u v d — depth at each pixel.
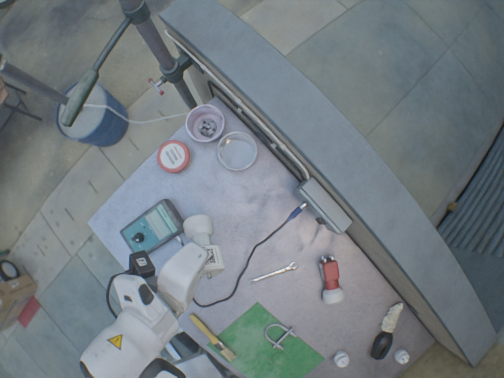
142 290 0.405
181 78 0.725
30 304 1.564
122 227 0.813
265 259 0.810
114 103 1.381
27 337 1.560
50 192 1.596
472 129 1.610
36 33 1.636
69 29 1.634
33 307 1.564
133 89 1.616
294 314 0.805
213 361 0.962
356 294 0.806
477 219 1.256
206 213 0.814
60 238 1.587
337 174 0.577
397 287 0.772
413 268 0.571
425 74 1.621
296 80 0.584
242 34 0.587
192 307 0.806
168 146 0.784
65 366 1.555
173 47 1.624
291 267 0.805
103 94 1.286
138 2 0.387
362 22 1.632
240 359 0.798
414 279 0.570
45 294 1.574
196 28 0.588
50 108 1.614
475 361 0.560
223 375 0.947
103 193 1.596
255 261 0.810
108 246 0.811
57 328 1.566
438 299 0.568
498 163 1.397
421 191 1.596
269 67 0.584
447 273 0.570
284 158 0.775
